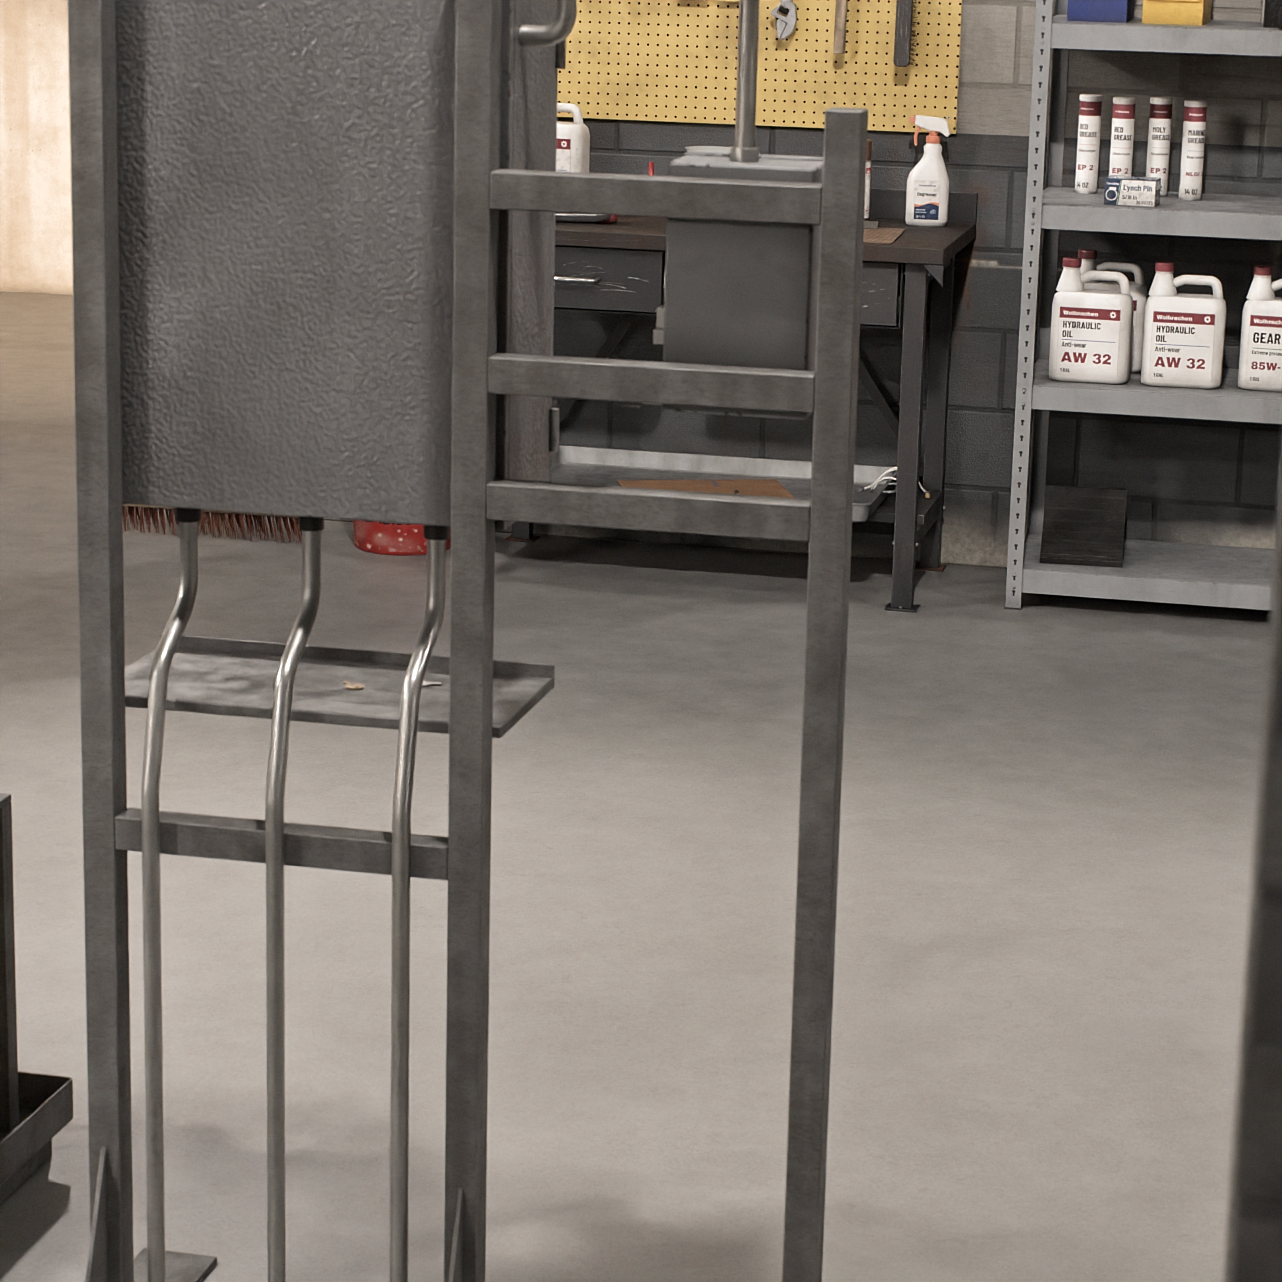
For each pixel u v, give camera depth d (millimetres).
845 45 7993
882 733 6672
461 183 3456
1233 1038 4978
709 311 3470
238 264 3576
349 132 3514
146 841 3690
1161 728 6765
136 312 3616
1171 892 5681
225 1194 4309
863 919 5495
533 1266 4112
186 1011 4982
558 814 6053
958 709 6877
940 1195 4363
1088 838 5985
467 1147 3715
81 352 3598
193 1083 4692
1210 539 8137
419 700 3620
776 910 5531
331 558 8190
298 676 3829
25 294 12828
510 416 3568
